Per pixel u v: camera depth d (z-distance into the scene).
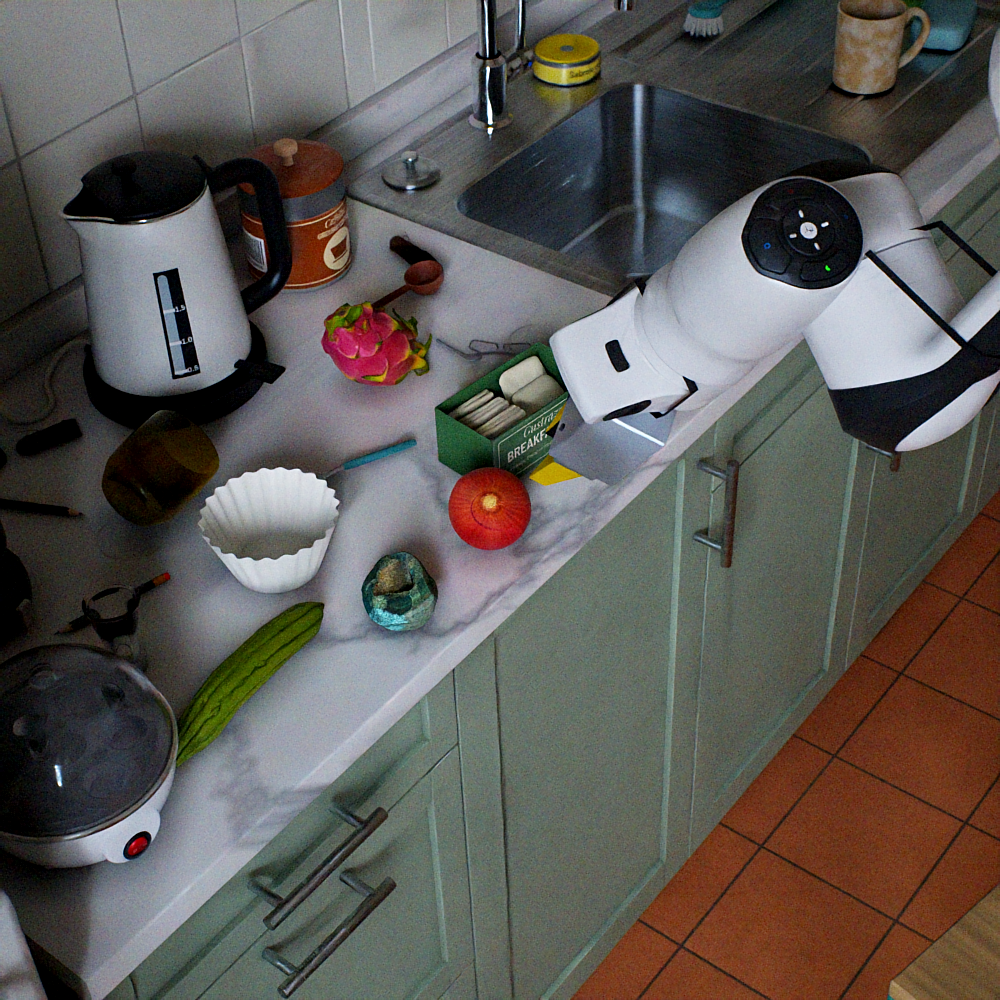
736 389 1.600
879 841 2.280
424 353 1.631
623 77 2.070
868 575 2.263
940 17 2.073
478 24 1.921
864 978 2.121
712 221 0.996
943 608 2.605
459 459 1.501
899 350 1.001
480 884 1.657
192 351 1.560
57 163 1.639
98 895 1.187
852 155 1.918
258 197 1.591
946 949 1.095
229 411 1.603
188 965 1.299
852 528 2.134
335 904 1.454
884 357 1.007
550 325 1.681
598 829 1.870
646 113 2.078
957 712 2.443
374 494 1.501
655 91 2.056
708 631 1.878
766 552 1.948
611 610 1.670
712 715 1.994
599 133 2.068
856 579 2.228
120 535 1.483
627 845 1.961
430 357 1.654
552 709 1.650
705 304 0.993
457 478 1.509
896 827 2.295
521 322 1.688
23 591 1.389
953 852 2.257
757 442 1.778
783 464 1.883
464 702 1.480
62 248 1.686
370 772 1.412
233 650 1.364
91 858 1.179
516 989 1.862
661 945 2.179
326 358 1.665
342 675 1.334
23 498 1.532
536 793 1.699
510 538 1.396
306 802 1.269
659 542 1.698
